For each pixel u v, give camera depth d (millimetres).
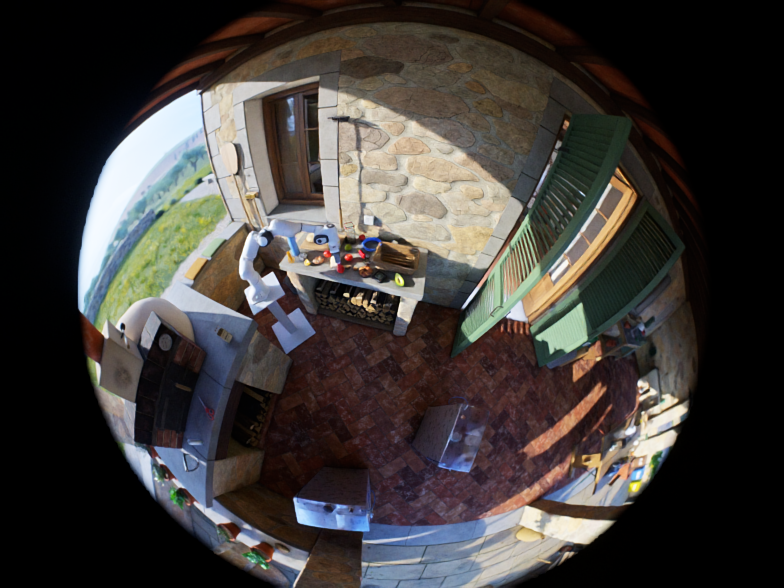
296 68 474
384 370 1880
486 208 1279
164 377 372
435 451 912
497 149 884
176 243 2656
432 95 688
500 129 760
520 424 1533
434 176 1175
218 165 1090
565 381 1853
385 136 985
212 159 1004
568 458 1057
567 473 886
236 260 1839
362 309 1996
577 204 537
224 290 1706
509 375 1933
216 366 764
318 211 1762
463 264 1810
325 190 1403
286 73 490
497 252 1591
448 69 504
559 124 526
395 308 1925
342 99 755
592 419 1355
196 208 3848
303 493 574
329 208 1555
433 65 499
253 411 1202
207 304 997
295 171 1574
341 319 2179
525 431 1467
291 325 1864
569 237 594
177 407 403
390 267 1454
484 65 405
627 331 1496
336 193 1419
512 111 621
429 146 1003
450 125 841
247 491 577
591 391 1685
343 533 539
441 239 1631
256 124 912
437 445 947
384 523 801
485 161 985
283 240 1997
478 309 1749
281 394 1537
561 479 855
